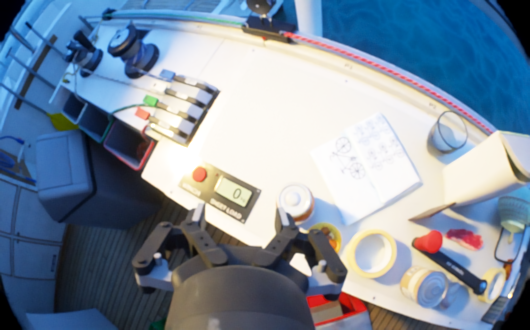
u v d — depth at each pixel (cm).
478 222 43.7
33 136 143.6
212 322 8.0
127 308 140.9
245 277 10.5
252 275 10.7
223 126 62.2
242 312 8.5
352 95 57.9
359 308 63.0
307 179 55.3
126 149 91.8
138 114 65.7
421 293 35.1
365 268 48.2
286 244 16.9
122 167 126.7
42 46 114.2
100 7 208.8
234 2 192.3
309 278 15.3
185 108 64.4
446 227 45.9
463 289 40.4
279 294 10.1
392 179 50.1
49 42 116.2
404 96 57.6
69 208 92.1
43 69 127.6
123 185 119.7
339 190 52.1
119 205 117.2
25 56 142.0
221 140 61.4
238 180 57.9
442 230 46.0
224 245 17.4
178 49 78.5
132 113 75.5
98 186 98.1
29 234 118.0
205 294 9.6
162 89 66.0
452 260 41.0
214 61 73.6
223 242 140.6
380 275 47.1
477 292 34.9
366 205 50.3
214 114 63.7
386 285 46.2
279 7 288.9
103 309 143.9
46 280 138.5
